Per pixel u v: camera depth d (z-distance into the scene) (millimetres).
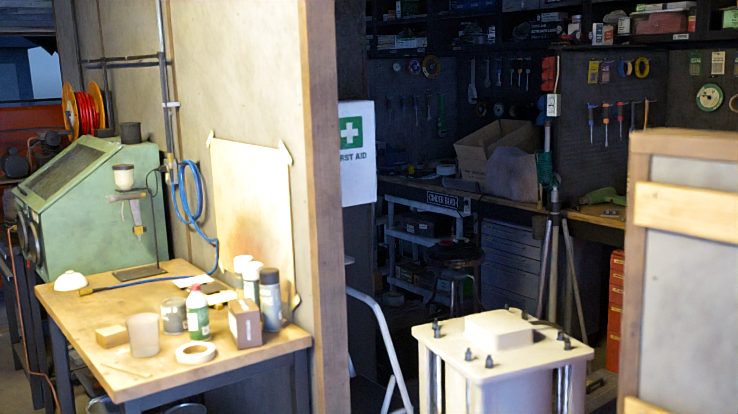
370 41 5853
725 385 1226
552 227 3515
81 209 2908
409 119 5274
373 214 5137
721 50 3751
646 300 1334
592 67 3612
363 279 2943
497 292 4091
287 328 2260
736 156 1149
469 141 4366
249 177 2421
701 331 1249
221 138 2597
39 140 4502
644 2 4071
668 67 4015
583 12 4073
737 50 3682
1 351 4437
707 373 1251
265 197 2339
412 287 4830
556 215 3490
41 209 2818
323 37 2013
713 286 1218
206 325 2157
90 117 3642
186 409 2797
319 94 2035
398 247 5637
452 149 5574
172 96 2965
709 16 3479
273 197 2290
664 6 3701
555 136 3574
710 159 1187
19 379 4022
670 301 1292
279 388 2495
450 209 4377
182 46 2786
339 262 2169
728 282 1195
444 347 2202
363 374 3023
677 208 1230
